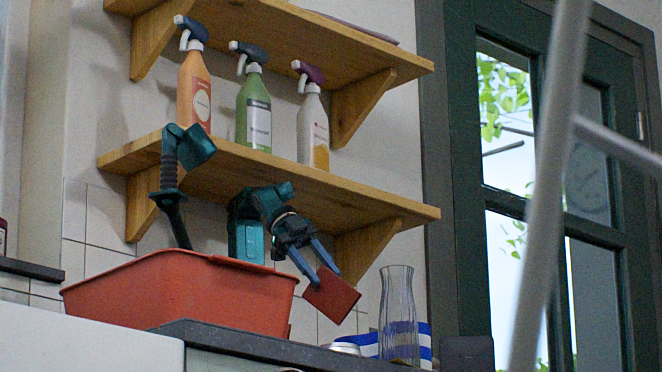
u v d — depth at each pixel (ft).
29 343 7.418
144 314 8.808
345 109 12.442
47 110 10.847
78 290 9.321
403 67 12.194
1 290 9.879
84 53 10.912
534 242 2.412
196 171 10.795
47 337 7.502
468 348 10.133
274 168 10.773
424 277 12.876
